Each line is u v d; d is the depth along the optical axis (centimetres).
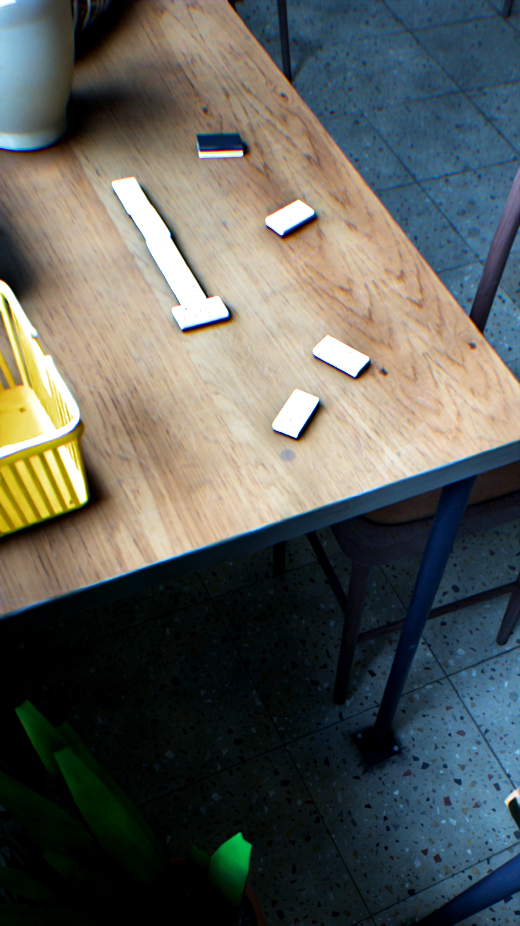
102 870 70.0
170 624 131.5
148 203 59.7
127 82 67.2
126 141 63.9
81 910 67.1
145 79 67.7
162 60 69.0
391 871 117.5
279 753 123.7
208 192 62.1
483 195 187.2
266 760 123.0
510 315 170.6
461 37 215.5
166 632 130.8
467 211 184.2
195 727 124.2
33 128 60.3
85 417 51.5
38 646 127.6
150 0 72.9
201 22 72.1
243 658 130.1
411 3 220.6
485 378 56.3
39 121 59.8
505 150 195.5
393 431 53.4
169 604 133.1
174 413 52.4
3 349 53.4
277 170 64.0
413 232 179.3
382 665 131.9
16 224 58.6
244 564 137.8
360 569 90.4
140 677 127.0
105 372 53.3
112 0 72.3
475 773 125.3
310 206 62.5
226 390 53.6
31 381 49.5
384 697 105.8
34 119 59.4
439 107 200.8
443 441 53.4
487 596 114.2
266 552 139.2
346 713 127.6
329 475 51.3
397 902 115.6
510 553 143.9
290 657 130.9
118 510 48.7
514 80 209.0
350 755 124.6
